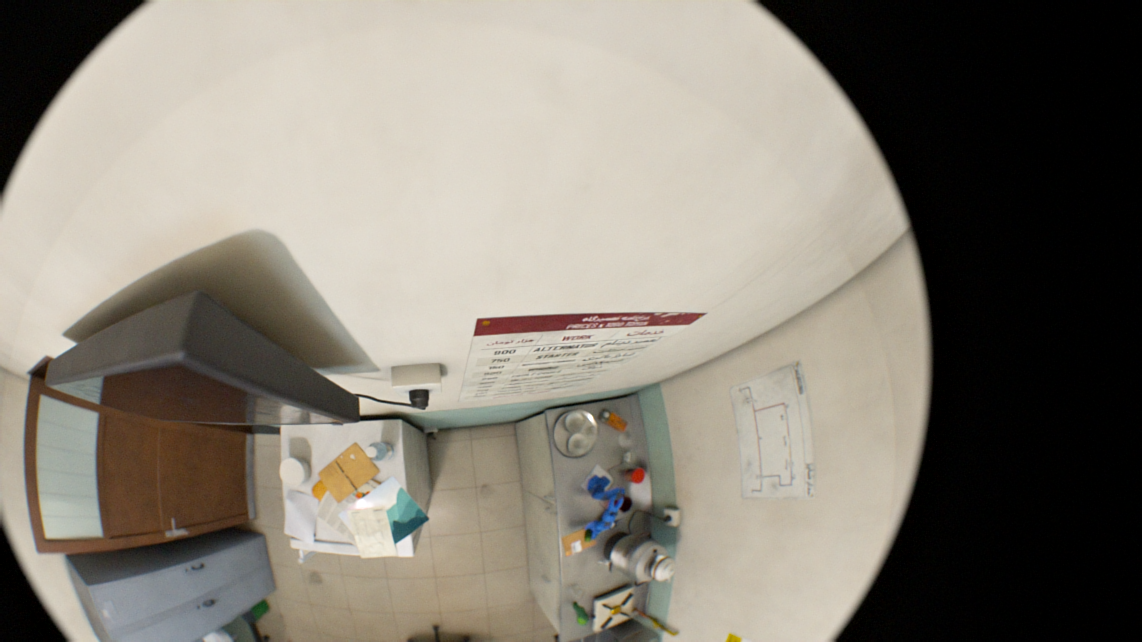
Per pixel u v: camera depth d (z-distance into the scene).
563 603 0.945
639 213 0.152
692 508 0.764
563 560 1.041
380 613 1.550
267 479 1.921
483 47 0.057
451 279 0.233
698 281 0.238
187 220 0.107
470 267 0.218
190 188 0.088
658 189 0.126
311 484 0.880
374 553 0.802
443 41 0.054
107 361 0.090
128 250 0.098
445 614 1.570
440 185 0.136
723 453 0.655
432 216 0.160
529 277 0.238
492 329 0.344
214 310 0.119
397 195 0.140
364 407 0.838
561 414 1.288
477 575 1.711
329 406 0.292
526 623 1.517
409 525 0.842
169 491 0.946
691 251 0.186
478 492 1.959
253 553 1.477
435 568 1.732
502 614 1.564
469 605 1.605
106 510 0.422
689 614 0.513
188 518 1.036
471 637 1.473
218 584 0.953
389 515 0.854
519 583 1.676
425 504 1.416
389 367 0.459
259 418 0.310
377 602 1.592
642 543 0.830
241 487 1.718
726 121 0.055
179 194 0.087
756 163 0.070
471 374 0.550
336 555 1.733
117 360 0.090
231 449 1.706
